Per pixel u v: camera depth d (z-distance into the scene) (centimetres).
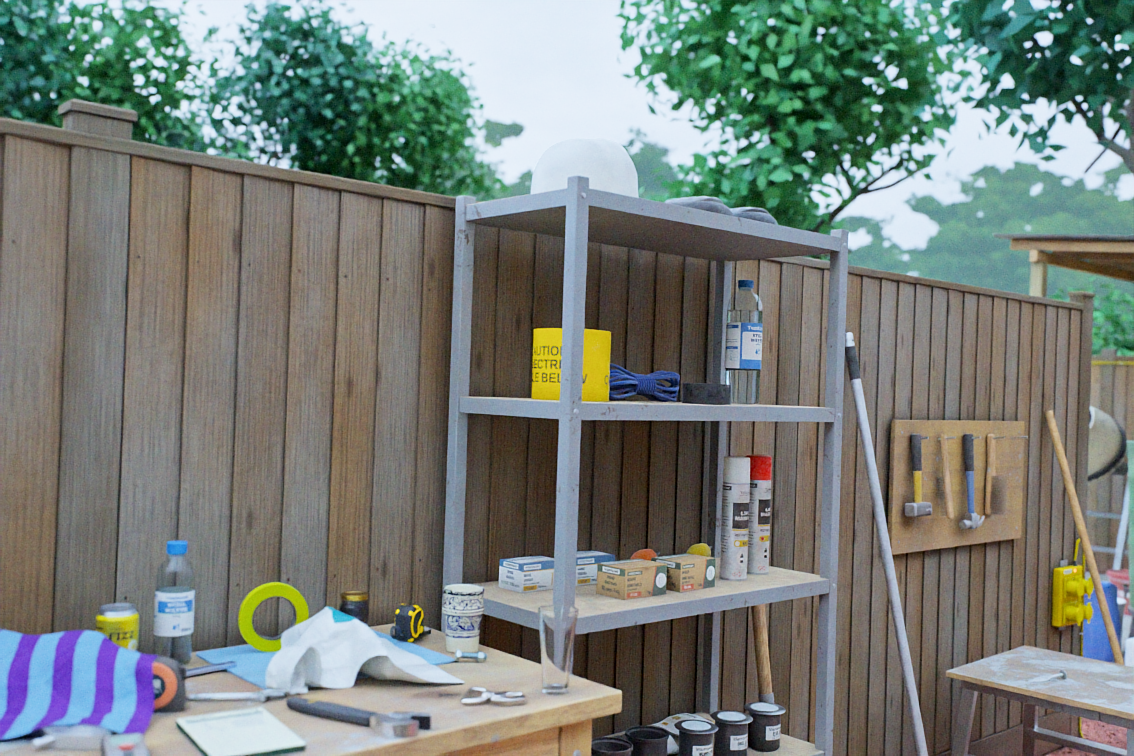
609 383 256.8
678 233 248.0
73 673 165.4
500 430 253.7
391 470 234.5
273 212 215.5
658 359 288.1
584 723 185.9
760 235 248.0
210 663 195.5
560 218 231.8
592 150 231.1
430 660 200.7
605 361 230.5
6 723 156.2
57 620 190.2
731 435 308.4
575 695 182.6
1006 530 409.1
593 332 227.6
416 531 238.7
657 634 290.1
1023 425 416.4
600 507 275.2
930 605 380.5
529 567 237.1
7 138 183.7
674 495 294.0
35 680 164.5
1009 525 410.6
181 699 166.7
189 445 204.9
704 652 297.2
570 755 183.9
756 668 317.9
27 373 186.5
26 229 186.0
